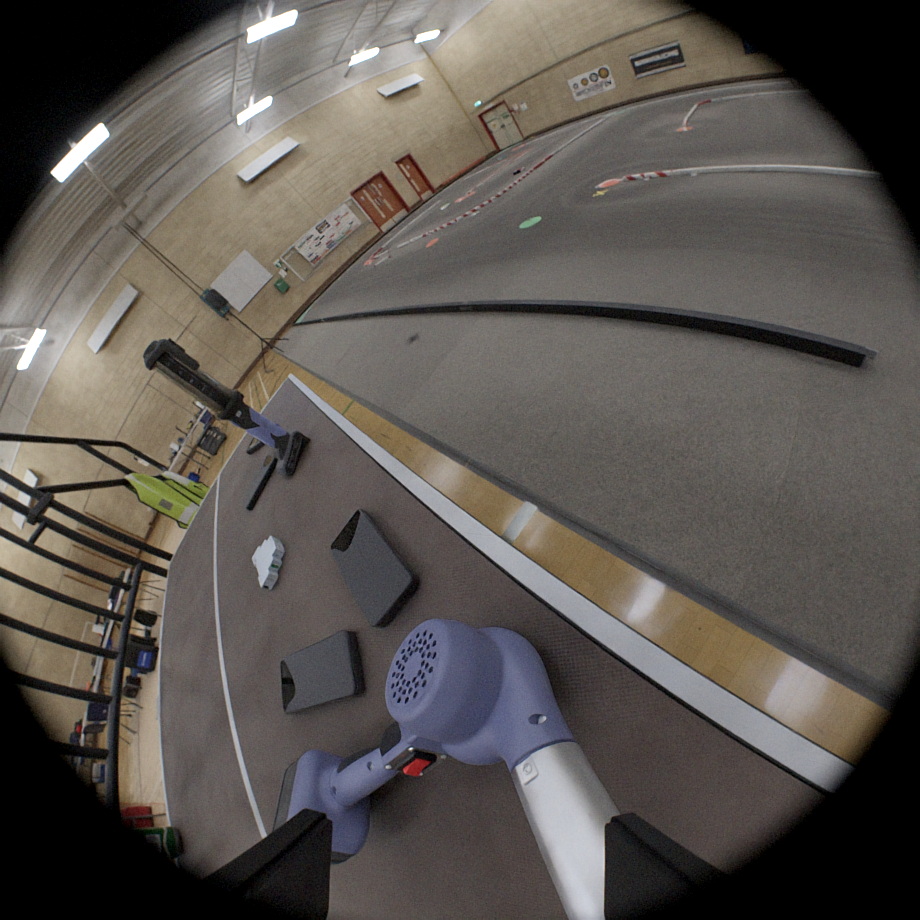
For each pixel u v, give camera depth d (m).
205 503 0.914
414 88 8.008
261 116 5.760
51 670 3.744
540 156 5.183
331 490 0.436
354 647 0.258
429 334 2.373
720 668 0.541
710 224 1.339
